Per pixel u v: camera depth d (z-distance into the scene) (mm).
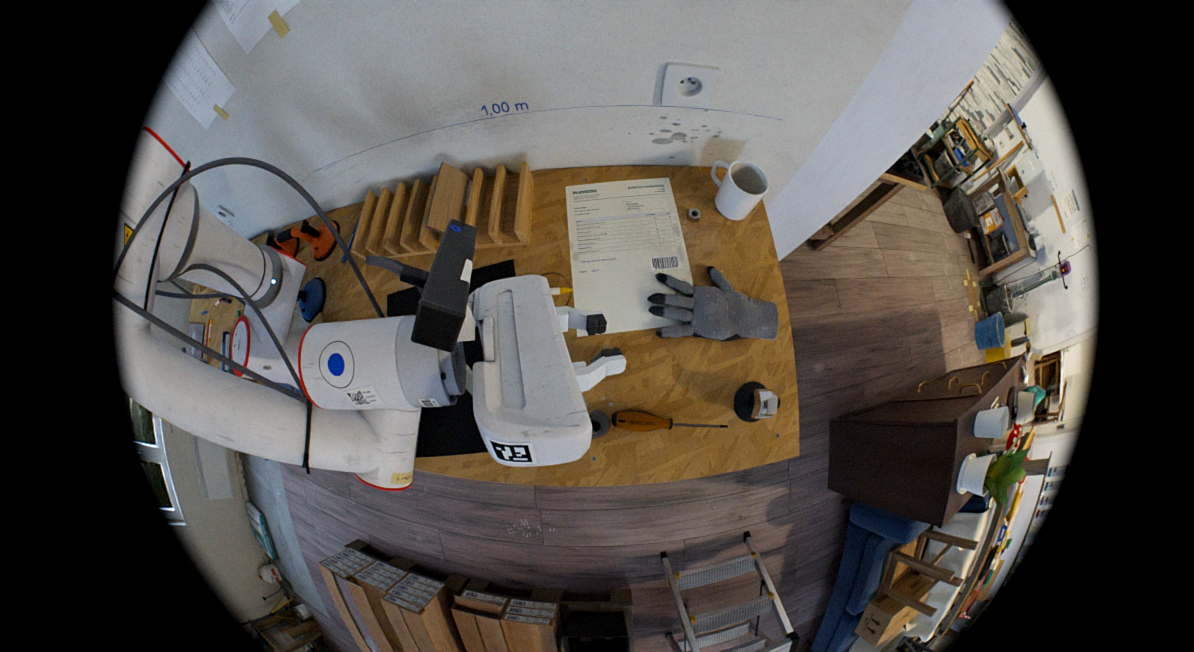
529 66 356
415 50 282
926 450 555
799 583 925
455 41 288
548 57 345
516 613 754
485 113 433
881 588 503
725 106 436
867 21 196
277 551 772
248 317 282
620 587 999
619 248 546
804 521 1054
